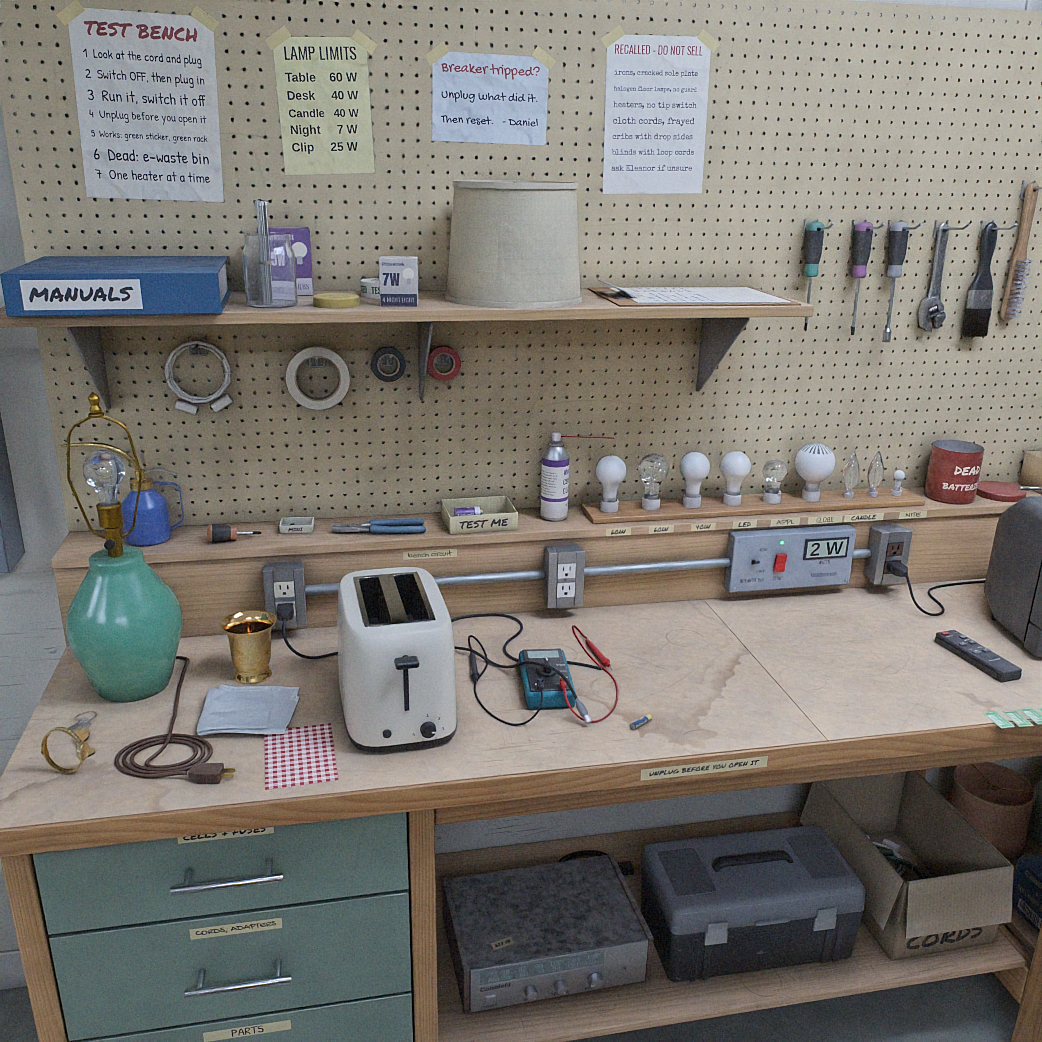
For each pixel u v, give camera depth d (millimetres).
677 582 1913
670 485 1976
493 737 1462
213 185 1611
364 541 1745
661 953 1908
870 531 1957
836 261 1883
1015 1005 2117
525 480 1908
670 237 1797
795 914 1859
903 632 1817
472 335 1786
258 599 1749
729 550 1898
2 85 1503
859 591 1989
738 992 1853
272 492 1814
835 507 1943
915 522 1977
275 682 1603
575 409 1877
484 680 1622
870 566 1964
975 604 1940
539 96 1665
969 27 1772
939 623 1856
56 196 1571
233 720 1470
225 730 1443
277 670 1641
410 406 1810
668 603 1918
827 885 1877
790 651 1738
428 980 1518
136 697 1534
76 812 1278
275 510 1827
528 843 2247
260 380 1738
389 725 1397
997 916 1920
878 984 1879
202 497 1791
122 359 1678
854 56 1749
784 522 1904
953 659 1721
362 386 1778
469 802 1372
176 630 1539
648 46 1672
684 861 1932
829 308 1910
